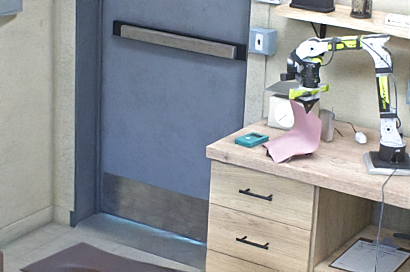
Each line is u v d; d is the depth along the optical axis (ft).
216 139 16.315
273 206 13.085
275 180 12.972
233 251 13.583
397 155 12.635
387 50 12.409
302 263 13.075
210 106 16.217
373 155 12.869
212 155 13.209
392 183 12.310
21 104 16.459
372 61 13.982
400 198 11.995
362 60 14.054
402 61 13.759
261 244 13.326
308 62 12.591
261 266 13.413
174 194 17.015
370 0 13.198
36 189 17.230
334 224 13.405
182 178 16.853
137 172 17.305
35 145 16.966
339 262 13.281
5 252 16.565
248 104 15.137
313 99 12.780
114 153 17.458
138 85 16.839
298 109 13.048
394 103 13.970
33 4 16.197
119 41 16.814
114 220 17.695
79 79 16.756
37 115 16.848
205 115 16.308
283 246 13.159
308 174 12.549
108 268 16.163
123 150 17.342
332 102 14.449
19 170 16.760
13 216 16.877
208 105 16.232
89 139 17.327
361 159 13.031
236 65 15.783
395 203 12.044
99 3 16.705
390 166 12.591
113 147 17.437
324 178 12.449
